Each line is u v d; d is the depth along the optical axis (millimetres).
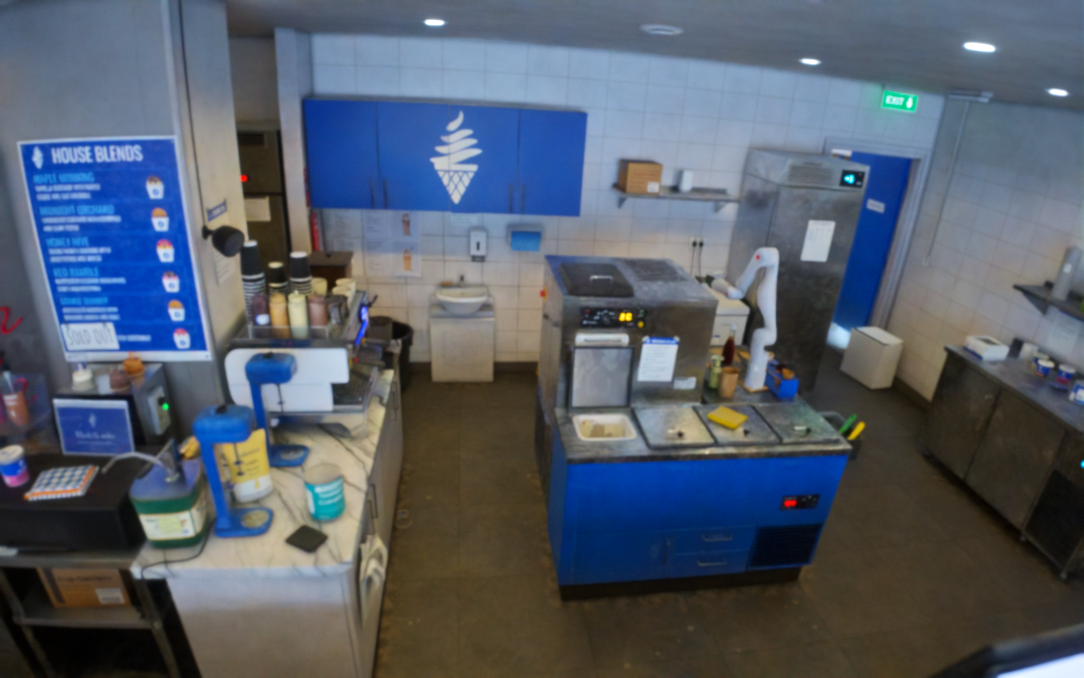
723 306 4636
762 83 4560
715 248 5101
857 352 5626
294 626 1990
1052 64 1845
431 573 3093
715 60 4349
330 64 4041
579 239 4880
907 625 2956
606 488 2679
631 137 4593
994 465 3722
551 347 3155
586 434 2913
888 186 5420
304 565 1863
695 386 3072
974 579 3278
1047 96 3118
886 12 1493
